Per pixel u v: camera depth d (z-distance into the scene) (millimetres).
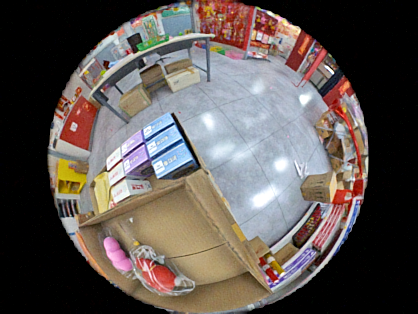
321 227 258
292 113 995
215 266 105
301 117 985
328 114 638
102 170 325
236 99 1029
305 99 1134
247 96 1047
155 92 1134
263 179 798
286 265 216
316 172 770
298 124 948
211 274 97
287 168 811
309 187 595
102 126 1074
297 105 1053
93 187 333
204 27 955
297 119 970
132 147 277
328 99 992
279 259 359
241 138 898
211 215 55
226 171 828
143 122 991
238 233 129
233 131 917
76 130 525
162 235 126
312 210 551
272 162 833
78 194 663
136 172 294
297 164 815
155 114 1009
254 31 613
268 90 1105
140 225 129
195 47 1899
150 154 268
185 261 109
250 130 918
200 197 61
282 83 1213
